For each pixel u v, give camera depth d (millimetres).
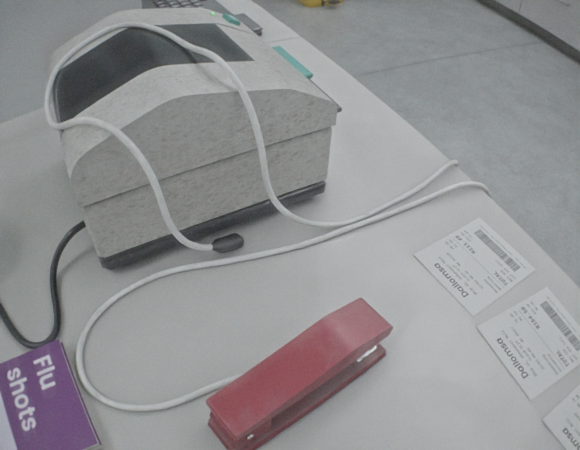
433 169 526
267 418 295
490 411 337
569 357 366
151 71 355
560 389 346
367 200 489
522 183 1925
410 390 351
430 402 344
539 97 2436
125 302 398
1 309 376
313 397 338
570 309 401
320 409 341
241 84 347
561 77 2643
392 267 432
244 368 362
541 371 358
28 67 517
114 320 385
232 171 401
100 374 350
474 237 458
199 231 430
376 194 496
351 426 332
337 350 316
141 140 337
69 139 339
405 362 368
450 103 2313
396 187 504
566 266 1621
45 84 545
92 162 328
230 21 479
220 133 369
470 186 510
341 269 430
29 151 535
